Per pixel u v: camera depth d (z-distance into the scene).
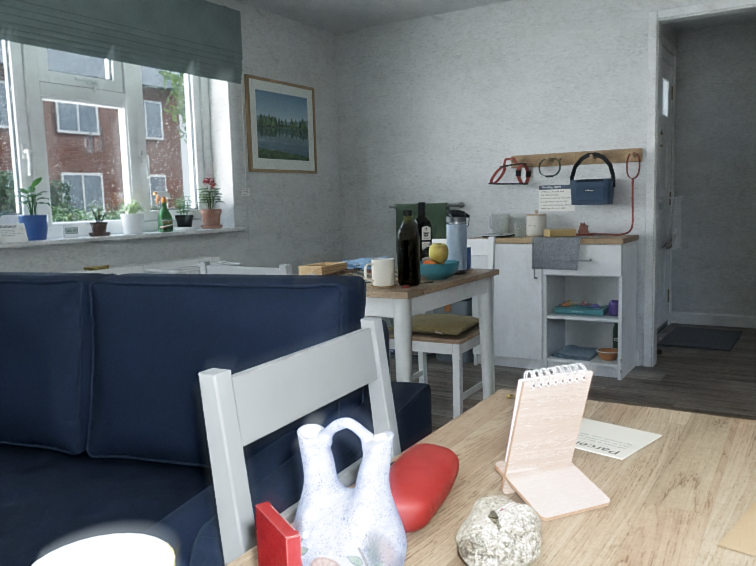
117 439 1.519
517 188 4.546
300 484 1.017
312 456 0.520
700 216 5.456
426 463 0.691
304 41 4.853
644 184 4.135
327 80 5.098
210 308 1.442
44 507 1.341
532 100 4.430
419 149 4.886
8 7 2.995
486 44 4.547
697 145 5.412
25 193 3.239
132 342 1.500
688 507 0.665
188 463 1.480
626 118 4.147
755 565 0.558
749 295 5.339
